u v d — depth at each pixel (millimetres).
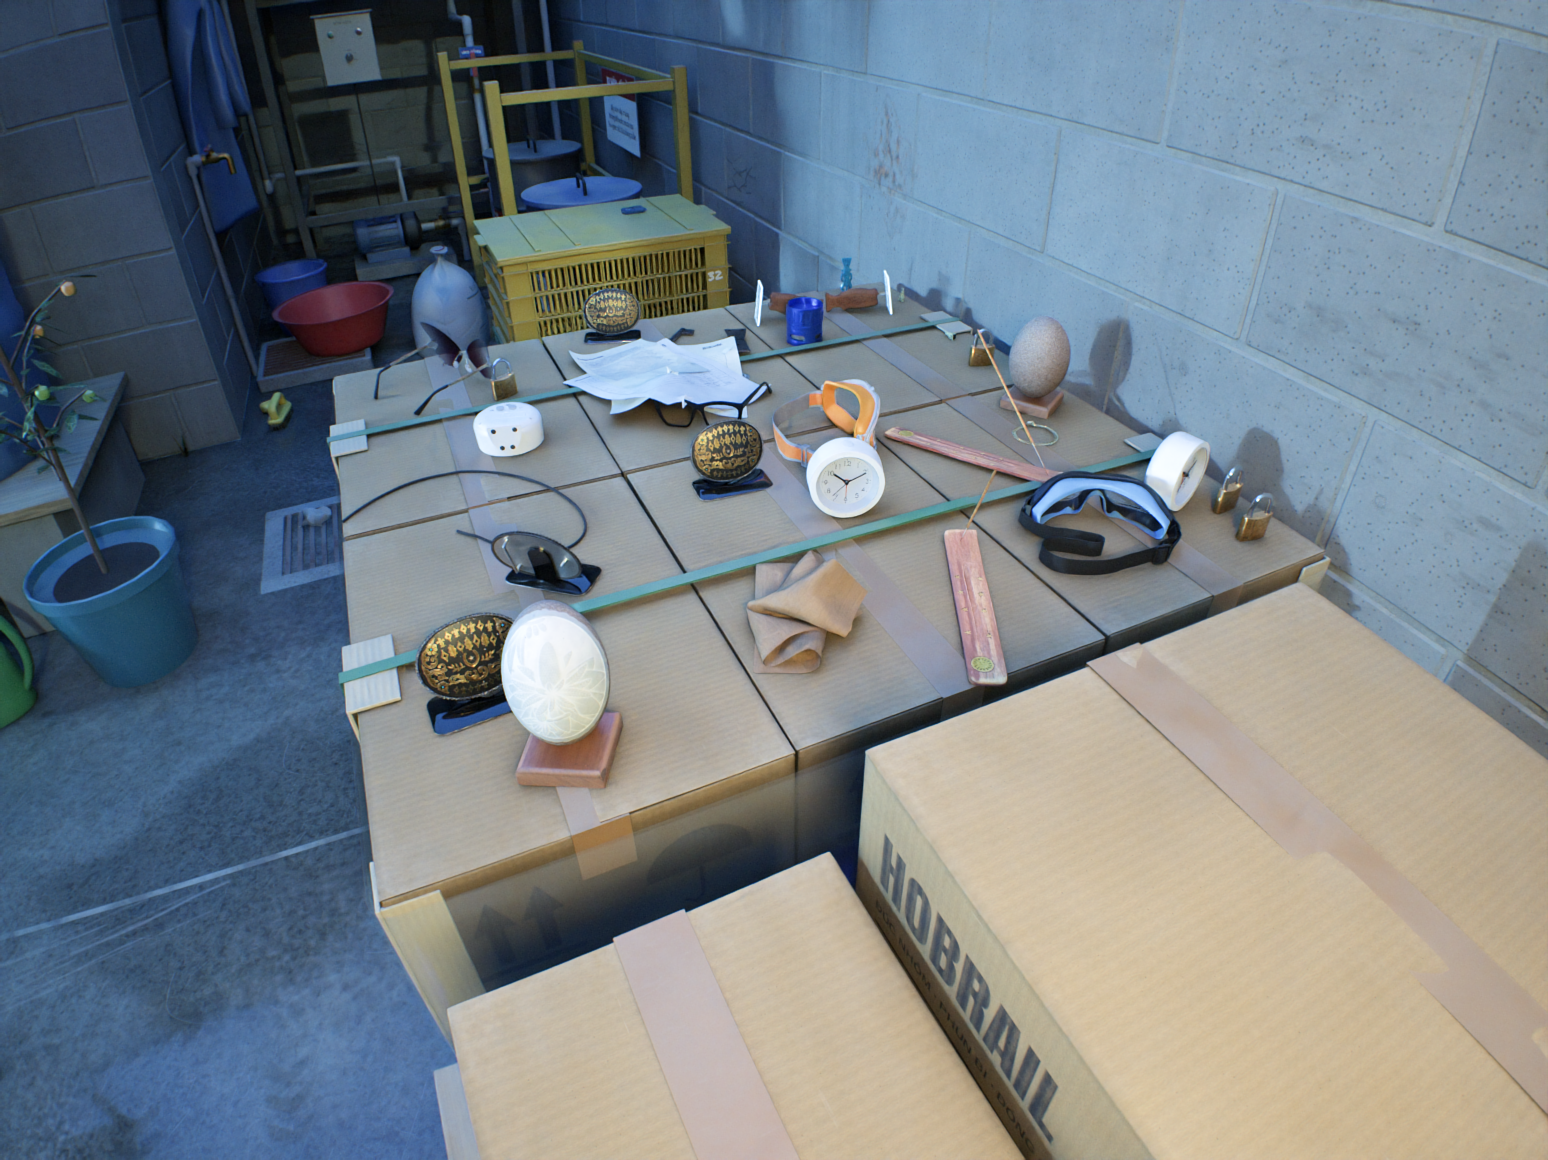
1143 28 1067
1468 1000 384
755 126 2210
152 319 2336
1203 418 1162
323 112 4215
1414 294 851
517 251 2081
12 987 1171
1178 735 534
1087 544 973
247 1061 1123
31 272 2120
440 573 958
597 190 2746
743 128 2276
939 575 953
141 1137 1020
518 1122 443
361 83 4222
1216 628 618
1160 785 504
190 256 2451
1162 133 1097
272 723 1654
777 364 1423
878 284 1750
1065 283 1341
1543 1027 367
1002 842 472
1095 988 403
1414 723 539
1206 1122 350
